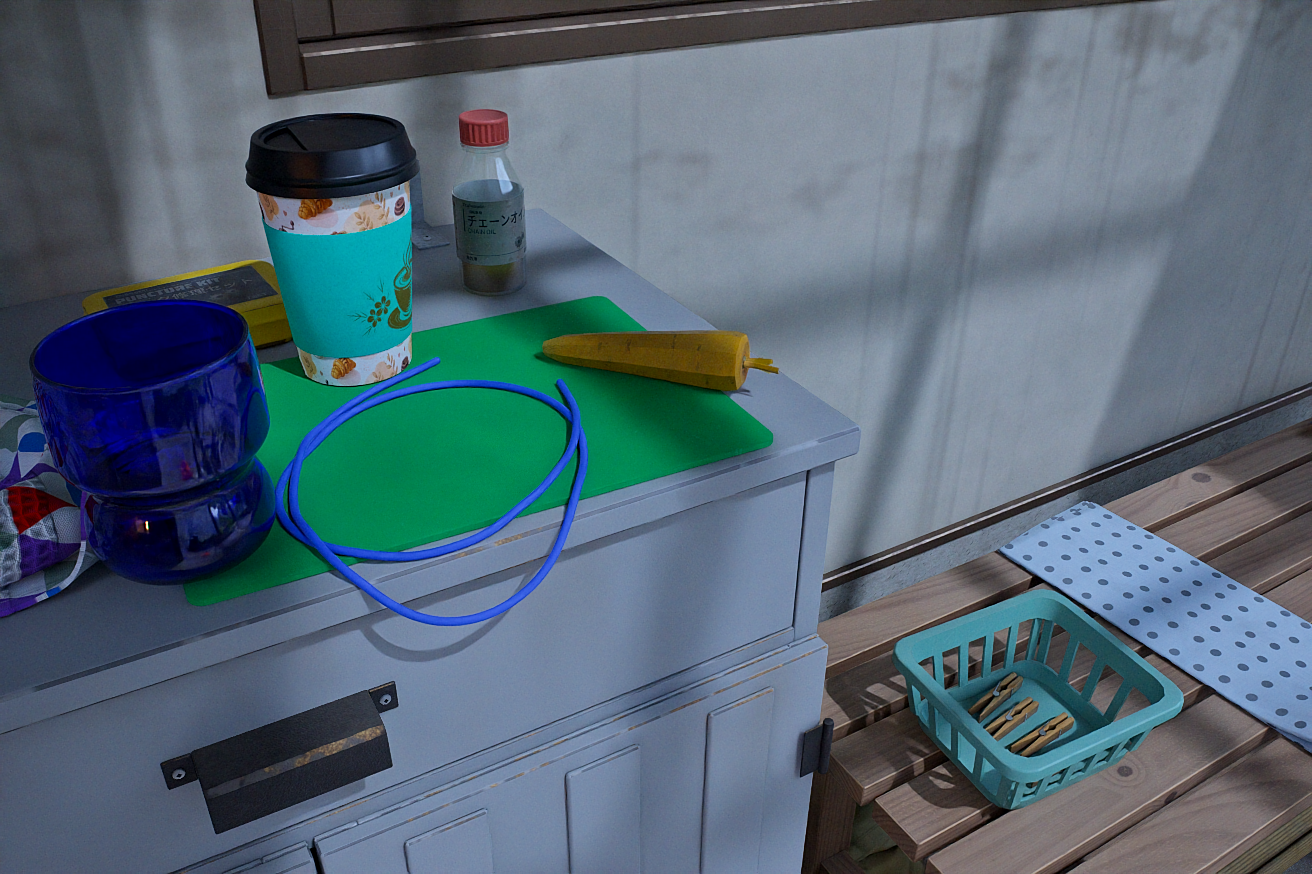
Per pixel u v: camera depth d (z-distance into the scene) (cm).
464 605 52.2
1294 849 128.9
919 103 105.8
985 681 101.0
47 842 46.1
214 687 47.0
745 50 93.2
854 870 117.7
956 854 86.0
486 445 56.4
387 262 58.7
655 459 55.4
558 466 54.0
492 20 84.9
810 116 99.8
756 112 96.6
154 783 47.6
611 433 57.6
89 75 69.1
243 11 72.1
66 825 46.2
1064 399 140.5
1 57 66.1
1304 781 92.3
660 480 54.5
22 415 54.9
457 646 53.1
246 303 64.9
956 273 119.3
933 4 100.8
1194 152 131.7
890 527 133.5
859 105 102.2
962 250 118.2
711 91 93.3
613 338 62.3
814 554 63.9
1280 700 99.5
